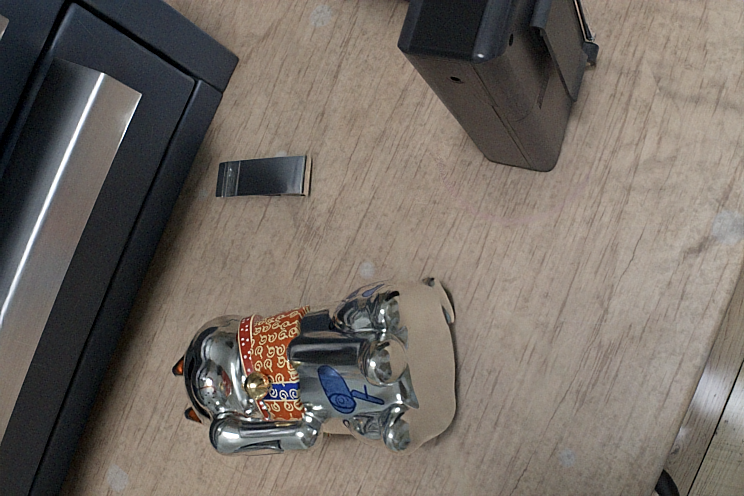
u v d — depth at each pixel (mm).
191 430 364
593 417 292
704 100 299
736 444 1026
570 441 294
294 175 360
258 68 392
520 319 312
